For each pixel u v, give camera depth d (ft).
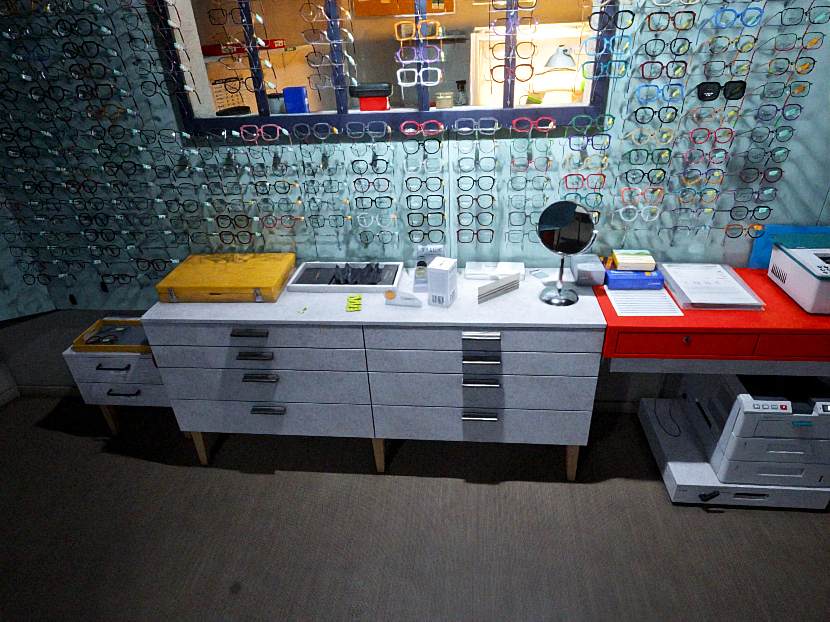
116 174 6.778
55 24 5.536
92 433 8.191
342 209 6.713
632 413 8.013
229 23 11.614
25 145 6.702
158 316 6.180
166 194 6.849
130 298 7.738
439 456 7.431
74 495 7.125
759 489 6.243
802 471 6.107
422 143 5.767
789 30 5.284
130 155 6.631
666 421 7.270
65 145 6.649
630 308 5.832
